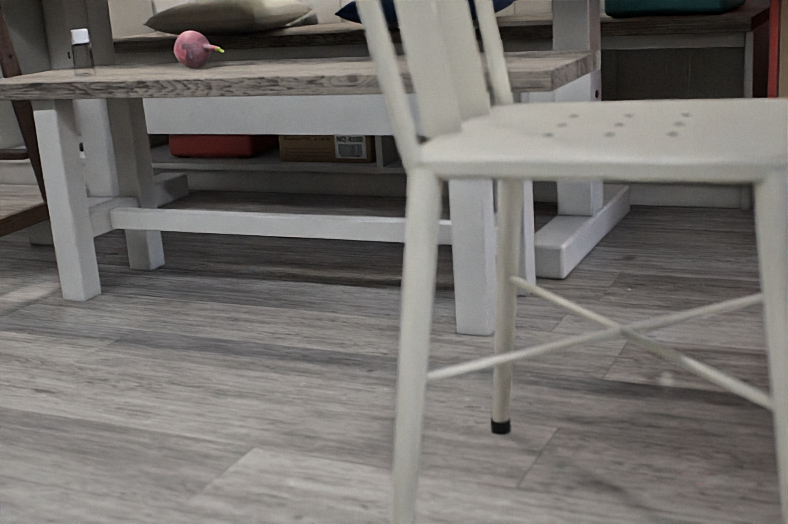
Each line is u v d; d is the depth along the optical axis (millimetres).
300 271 2287
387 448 1426
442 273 2199
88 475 1408
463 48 1173
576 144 989
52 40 3781
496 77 1276
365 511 1266
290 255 2420
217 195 3131
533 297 2006
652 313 1873
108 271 2394
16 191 3418
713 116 1092
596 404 1517
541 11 2976
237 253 2469
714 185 2559
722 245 2257
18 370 1813
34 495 1363
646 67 2944
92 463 1442
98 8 2754
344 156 3009
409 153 984
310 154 3056
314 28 3073
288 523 1251
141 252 2367
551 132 1064
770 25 2066
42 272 2425
